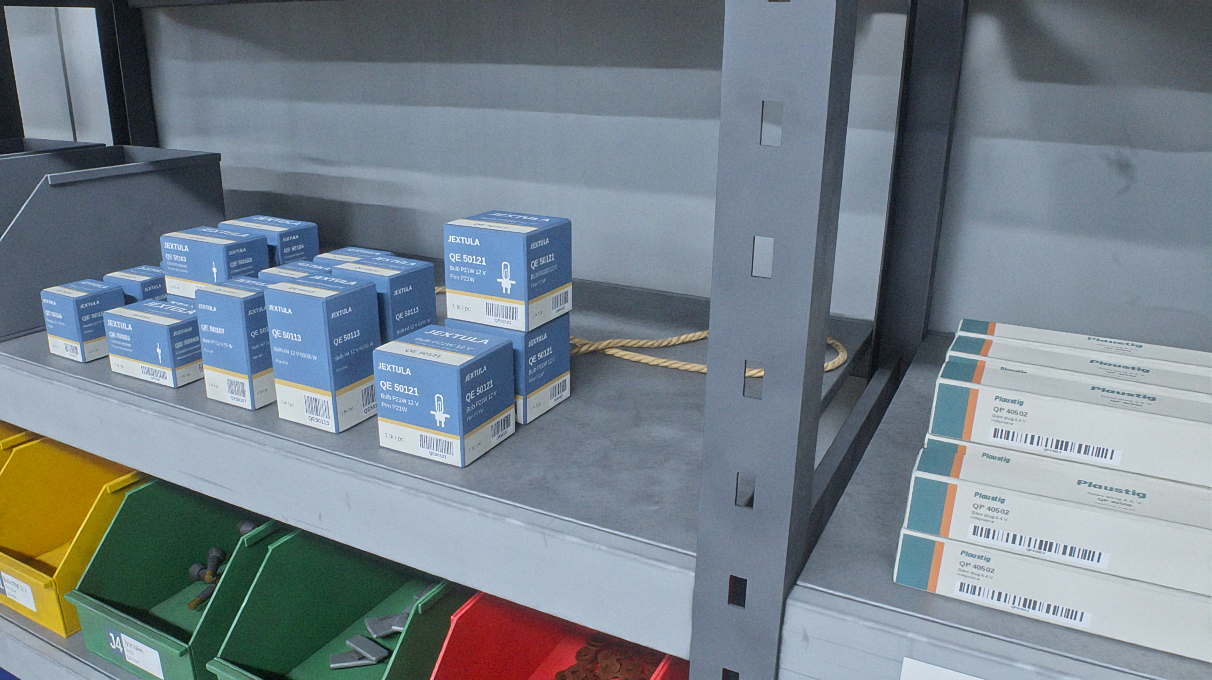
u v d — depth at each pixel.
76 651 0.742
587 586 0.423
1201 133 0.616
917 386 0.612
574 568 0.423
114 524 0.750
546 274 0.530
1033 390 0.378
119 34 1.058
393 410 0.494
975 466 0.370
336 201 1.018
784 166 0.319
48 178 0.683
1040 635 0.349
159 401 0.569
